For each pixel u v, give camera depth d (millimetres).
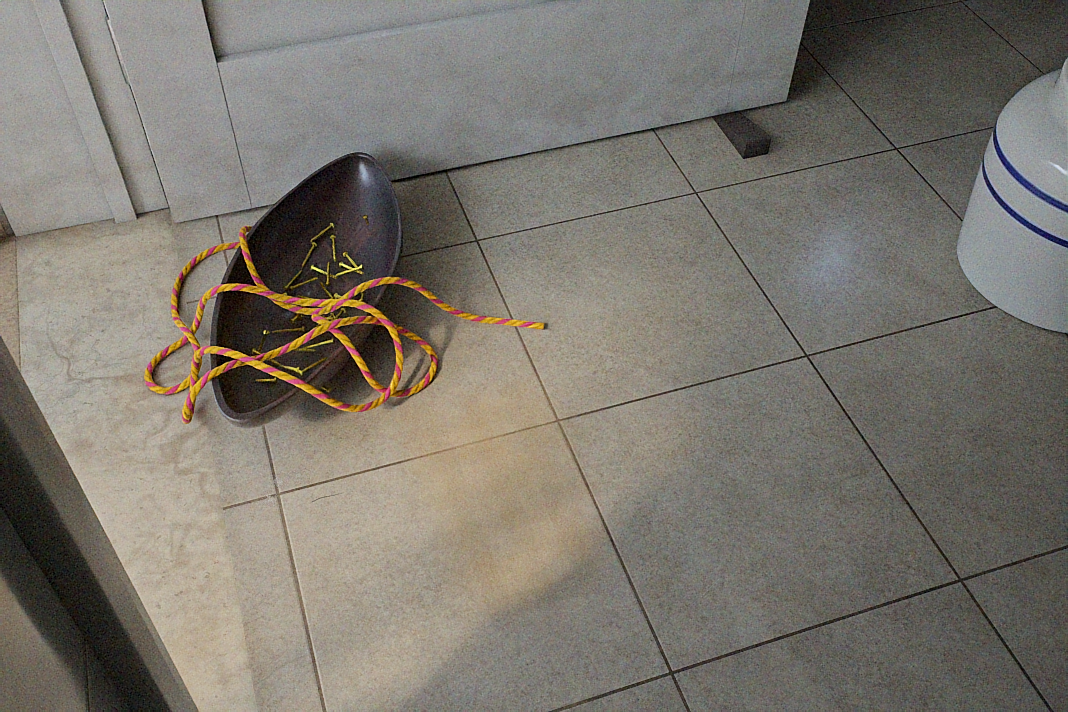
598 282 1409
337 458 1213
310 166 1466
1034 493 1197
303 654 1055
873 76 1734
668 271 1425
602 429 1247
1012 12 1866
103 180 1415
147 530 1147
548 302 1383
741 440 1239
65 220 1455
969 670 1056
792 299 1394
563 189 1535
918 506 1183
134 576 1110
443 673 1044
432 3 1363
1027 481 1208
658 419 1258
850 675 1050
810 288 1408
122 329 1340
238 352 1183
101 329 1340
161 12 1243
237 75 1332
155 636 498
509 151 1561
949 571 1129
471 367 1307
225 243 1437
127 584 460
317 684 1035
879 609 1098
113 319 1351
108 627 420
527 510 1170
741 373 1307
